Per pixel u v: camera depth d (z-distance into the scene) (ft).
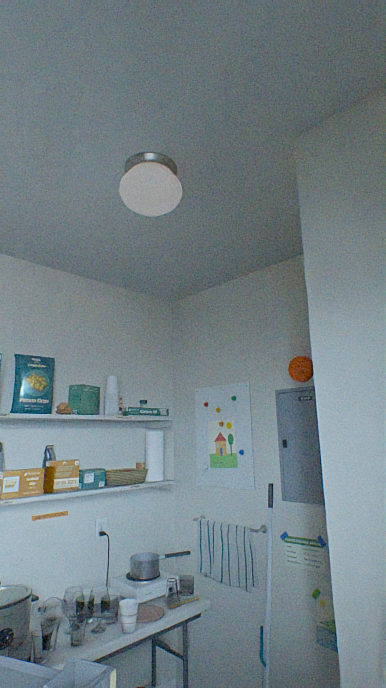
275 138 4.408
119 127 4.206
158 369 9.024
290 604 6.454
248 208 5.757
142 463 7.858
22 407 6.314
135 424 8.263
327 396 3.707
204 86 3.735
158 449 7.690
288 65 3.540
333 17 3.140
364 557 3.278
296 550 6.509
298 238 6.669
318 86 3.760
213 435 8.102
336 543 3.456
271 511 6.807
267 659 6.134
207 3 3.019
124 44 3.320
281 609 6.552
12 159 4.652
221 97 3.860
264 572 6.872
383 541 3.193
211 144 4.479
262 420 7.347
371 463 3.343
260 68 3.563
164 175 4.503
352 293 3.676
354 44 3.361
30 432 6.813
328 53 3.436
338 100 3.923
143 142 4.427
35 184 5.116
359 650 3.205
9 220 5.941
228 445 7.788
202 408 8.434
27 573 6.398
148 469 7.400
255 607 6.900
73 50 3.362
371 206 3.664
